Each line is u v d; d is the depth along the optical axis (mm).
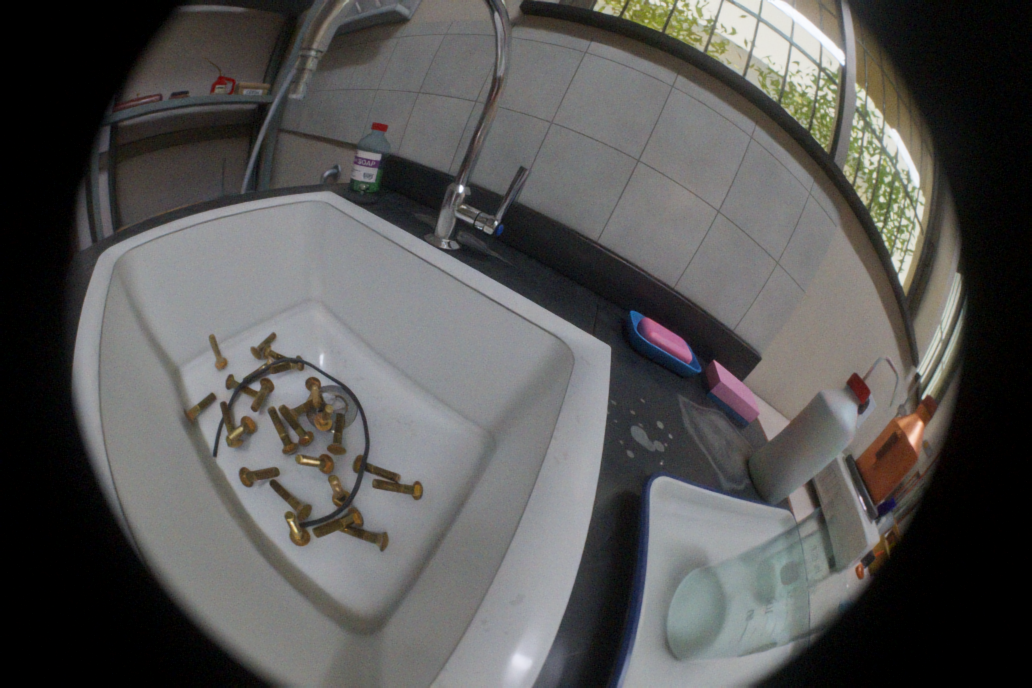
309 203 285
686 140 274
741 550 78
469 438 310
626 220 357
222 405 144
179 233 105
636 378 237
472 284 260
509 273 329
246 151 626
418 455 261
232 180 634
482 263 322
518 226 410
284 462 168
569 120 327
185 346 142
